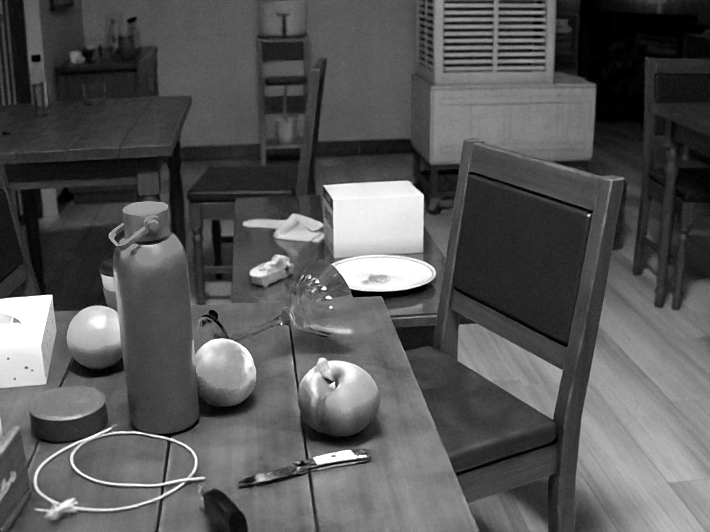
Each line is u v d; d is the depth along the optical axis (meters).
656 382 2.760
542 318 1.627
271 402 1.003
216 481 0.848
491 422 1.580
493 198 1.737
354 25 5.823
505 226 1.709
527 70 4.445
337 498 0.819
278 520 0.787
